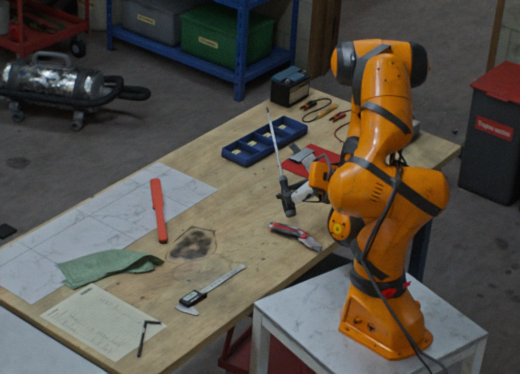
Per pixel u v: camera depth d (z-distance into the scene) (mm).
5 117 5011
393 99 2275
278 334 2445
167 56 5435
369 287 2347
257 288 2570
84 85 4824
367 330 2384
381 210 2245
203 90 5342
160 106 5177
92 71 4865
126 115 5084
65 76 4846
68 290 2523
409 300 2373
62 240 2690
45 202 4418
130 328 2417
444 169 4816
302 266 2657
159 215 2761
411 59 2388
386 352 2348
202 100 5251
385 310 2344
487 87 4413
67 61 4856
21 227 4256
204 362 3641
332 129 3254
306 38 5415
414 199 2232
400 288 2343
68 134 4904
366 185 2227
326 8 5354
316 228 2799
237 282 2586
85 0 5452
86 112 4915
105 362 2317
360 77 2343
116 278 2573
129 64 5551
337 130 3251
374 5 6416
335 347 2368
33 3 5705
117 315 2454
